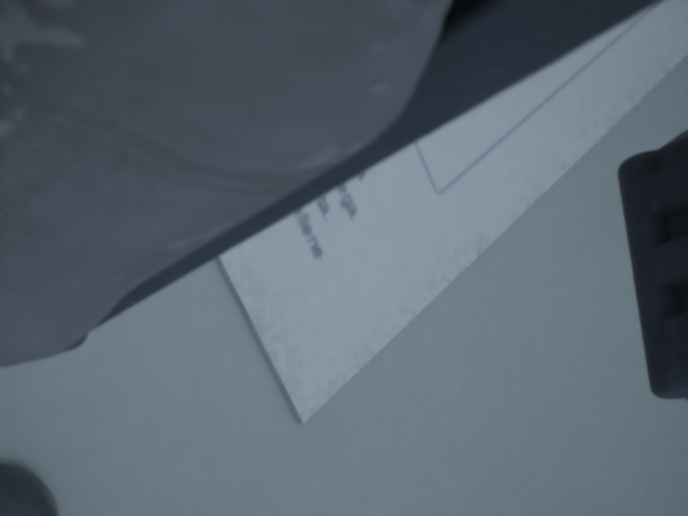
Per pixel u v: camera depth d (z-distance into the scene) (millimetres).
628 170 78
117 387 125
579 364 178
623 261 186
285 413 140
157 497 128
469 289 162
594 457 179
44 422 119
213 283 134
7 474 113
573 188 178
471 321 162
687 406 197
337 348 144
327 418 144
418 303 154
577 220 179
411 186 154
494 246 166
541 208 173
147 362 127
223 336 134
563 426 174
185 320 131
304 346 141
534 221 172
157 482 128
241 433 135
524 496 168
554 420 173
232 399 135
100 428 123
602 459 180
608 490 181
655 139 194
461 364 160
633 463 186
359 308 147
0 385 116
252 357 137
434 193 157
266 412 138
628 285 187
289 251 140
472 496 161
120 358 125
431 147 157
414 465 154
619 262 185
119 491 124
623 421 184
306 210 142
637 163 78
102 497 123
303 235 142
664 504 191
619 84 186
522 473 168
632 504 185
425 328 156
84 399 122
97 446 123
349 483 146
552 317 174
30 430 118
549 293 173
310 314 142
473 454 161
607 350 182
